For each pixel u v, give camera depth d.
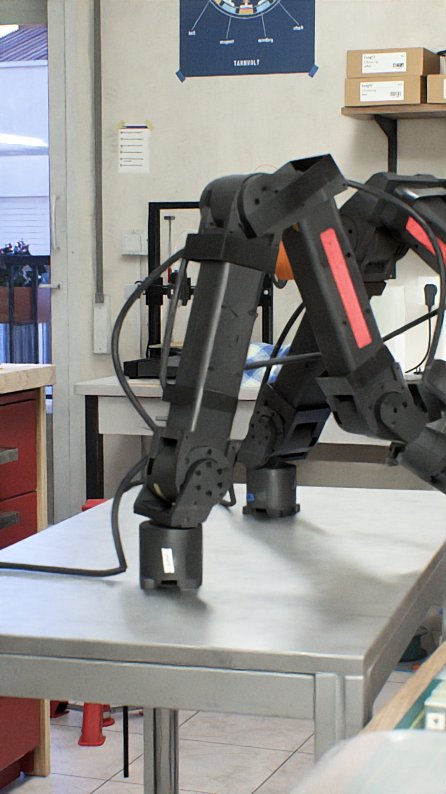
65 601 1.407
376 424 1.552
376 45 4.400
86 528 1.781
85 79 4.721
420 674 1.279
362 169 4.446
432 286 4.337
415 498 1.992
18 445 3.091
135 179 4.693
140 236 4.658
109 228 4.737
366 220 1.683
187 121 4.619
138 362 4.289
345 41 4.430
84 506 3.514
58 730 3.553
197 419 1.454
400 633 1.407
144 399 4.116
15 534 3.091
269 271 1.477
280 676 1.232
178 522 1.438
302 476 4.591
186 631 1.295
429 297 4.343
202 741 3.470
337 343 1.537
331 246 1.515
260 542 1.692
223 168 4.592
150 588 1.457
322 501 1.970
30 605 1.392
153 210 4.391
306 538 1.715
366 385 1.551
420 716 1.153
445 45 4.332
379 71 4.166
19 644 1.285
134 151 4.686
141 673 1.262
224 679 1.244
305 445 1.852
